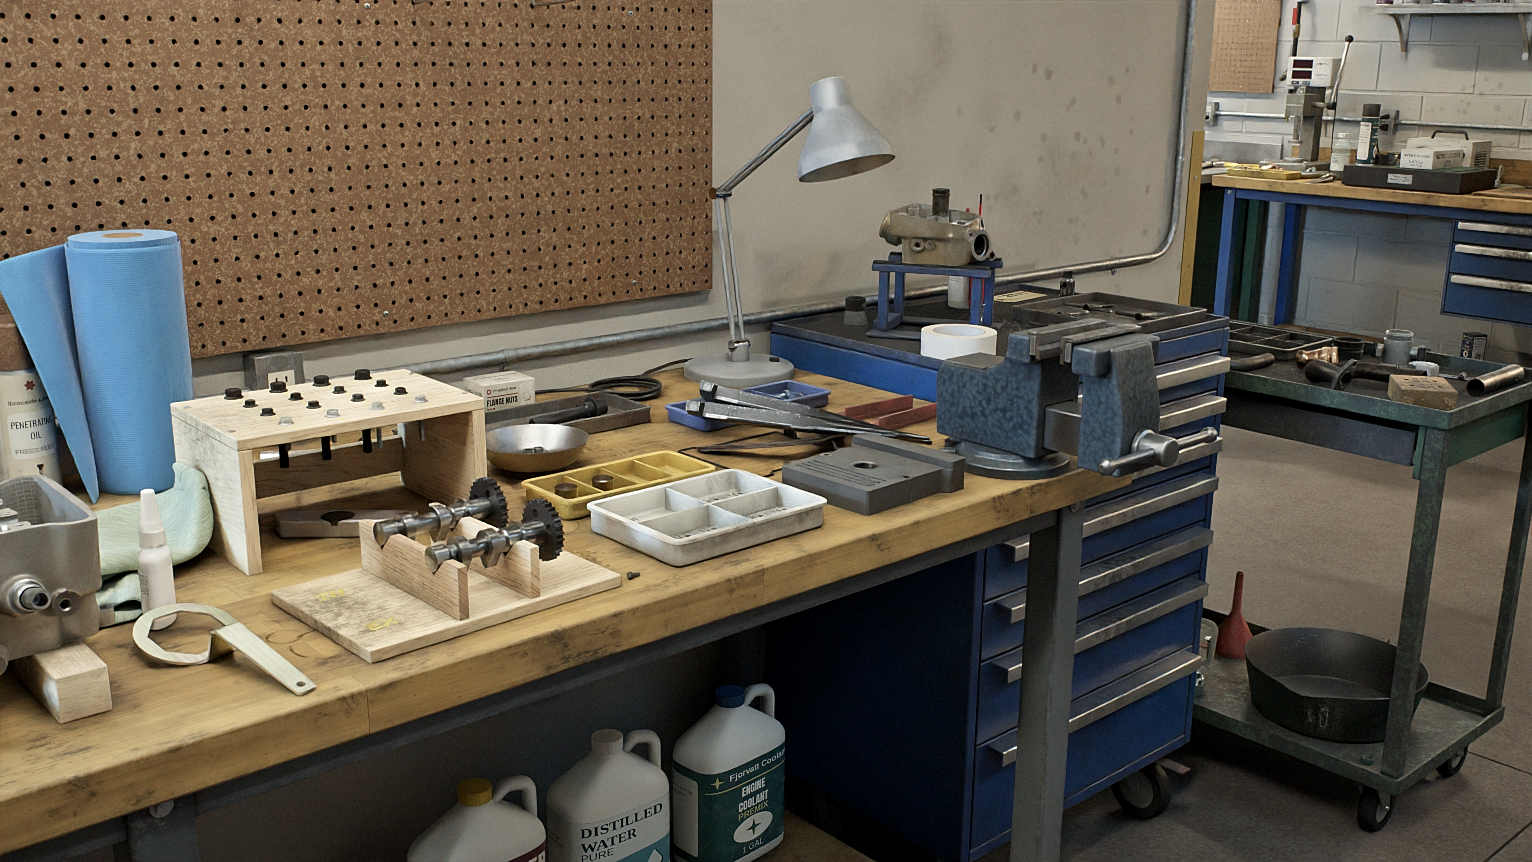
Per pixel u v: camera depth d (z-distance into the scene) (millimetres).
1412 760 2645
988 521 1635
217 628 1241
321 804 1999
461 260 1948
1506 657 2773
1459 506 4541
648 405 1928
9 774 993
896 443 1702
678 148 2155
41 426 1551
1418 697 2704
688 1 2113
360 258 1849
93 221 1623
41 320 1527
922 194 2569
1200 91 3092
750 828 2182
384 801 2067
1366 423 2485
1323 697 2658
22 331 1512
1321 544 4179
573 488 1558
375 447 1602
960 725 2187
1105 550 2335
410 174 1872
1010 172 2720
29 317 1518
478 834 1859
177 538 1406
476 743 2156
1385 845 2603
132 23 1608
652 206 2145
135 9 1607
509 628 1248
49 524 1070
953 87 2566
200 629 1239
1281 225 6510
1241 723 2730
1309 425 2565
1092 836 2621
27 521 1190
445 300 1944
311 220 1794
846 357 2239
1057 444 1668
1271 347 2834
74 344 1600
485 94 1921
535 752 2235
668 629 1338
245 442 1333
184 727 1063
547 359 2101
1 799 964
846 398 2070
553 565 1365
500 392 1947
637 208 2127
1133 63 2910
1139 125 2968
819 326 2379
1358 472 4894
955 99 2576
